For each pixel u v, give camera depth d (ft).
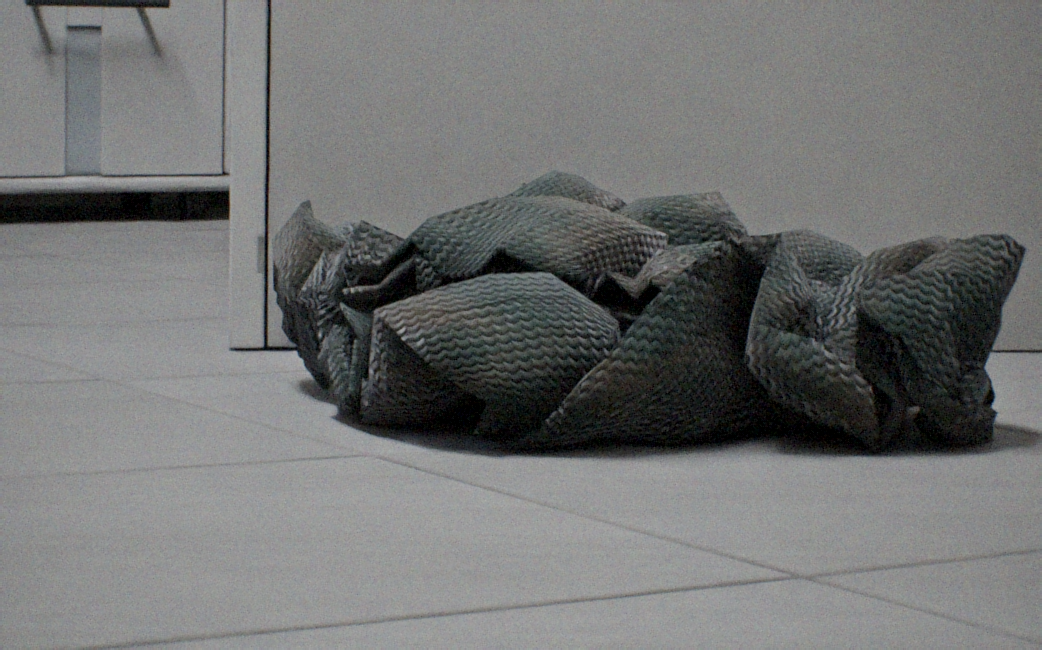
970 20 5.077
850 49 5.056
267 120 7.365
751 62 5.037
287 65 4.940
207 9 9.346
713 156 5.044
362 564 2.812
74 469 3.451
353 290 4.007
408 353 3.773
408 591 2.667
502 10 4.976
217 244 8.107
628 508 3.208
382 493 3.297
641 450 3.714
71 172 9.154
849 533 3.046
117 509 3.138
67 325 5.450
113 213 9.850
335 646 2.407
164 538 2.947
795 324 3.774
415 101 4.972
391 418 3.870
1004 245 3.769
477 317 3.716
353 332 3.978
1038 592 2.699
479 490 3.333
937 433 3.792
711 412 3.730
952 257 3.756
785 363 3.649
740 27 5.029
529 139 5.002
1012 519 3.153
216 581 2.701
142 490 3.287
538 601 2.627
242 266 4.962
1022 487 3.407
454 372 3.650
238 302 4.967
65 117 9.110
